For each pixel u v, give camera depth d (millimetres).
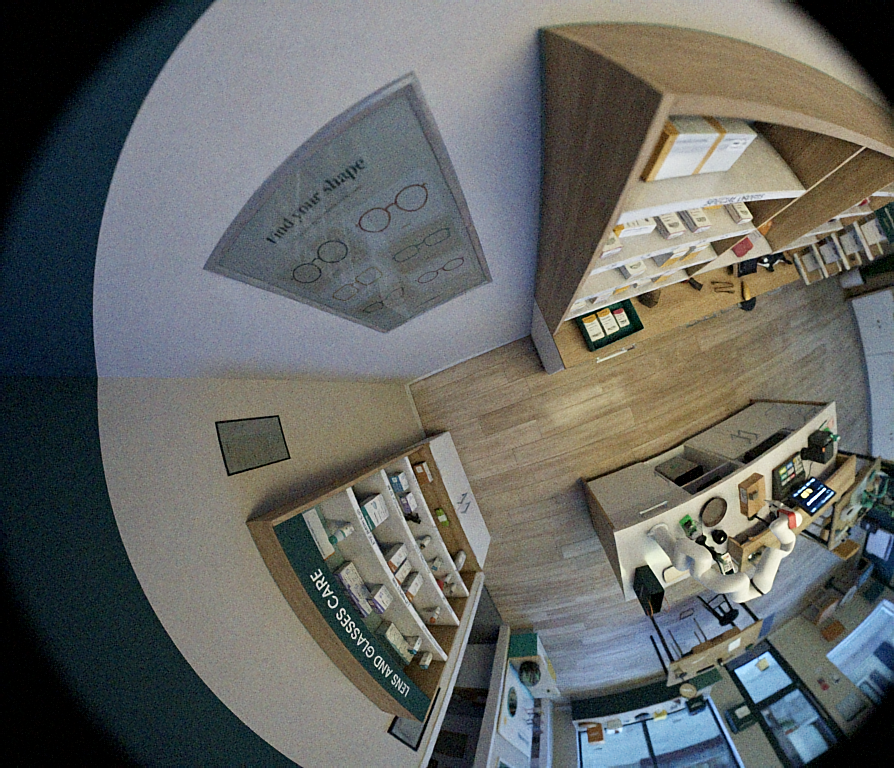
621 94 102
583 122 178
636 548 996
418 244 522
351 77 116
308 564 531
